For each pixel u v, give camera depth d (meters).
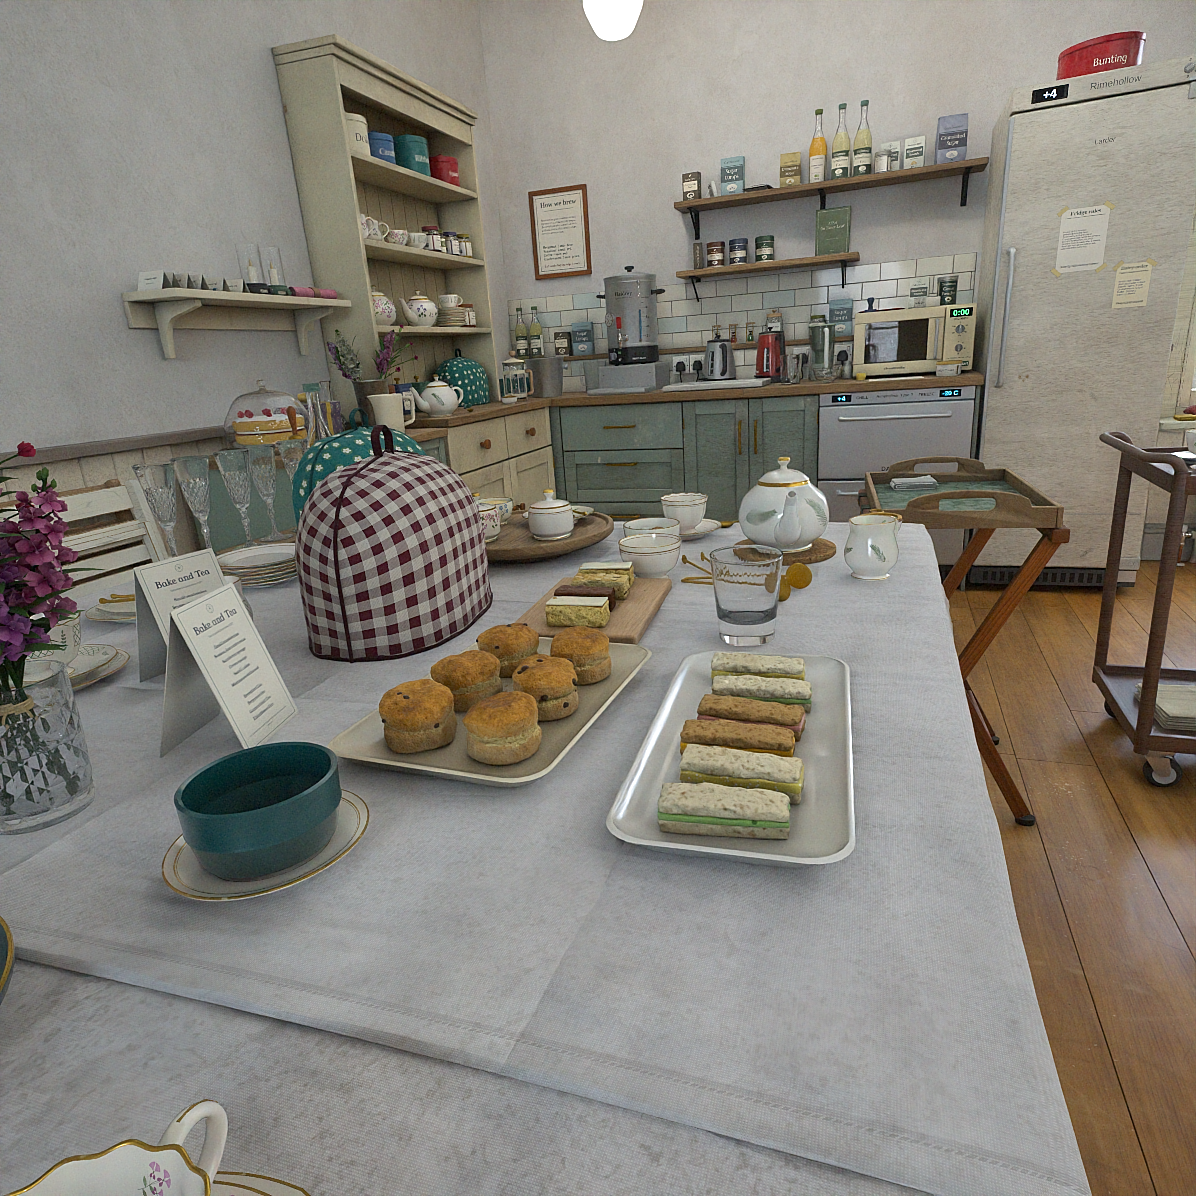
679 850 0.534
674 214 3.974
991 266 3.208
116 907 0.544
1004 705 2.392
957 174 3.529
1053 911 1.554
